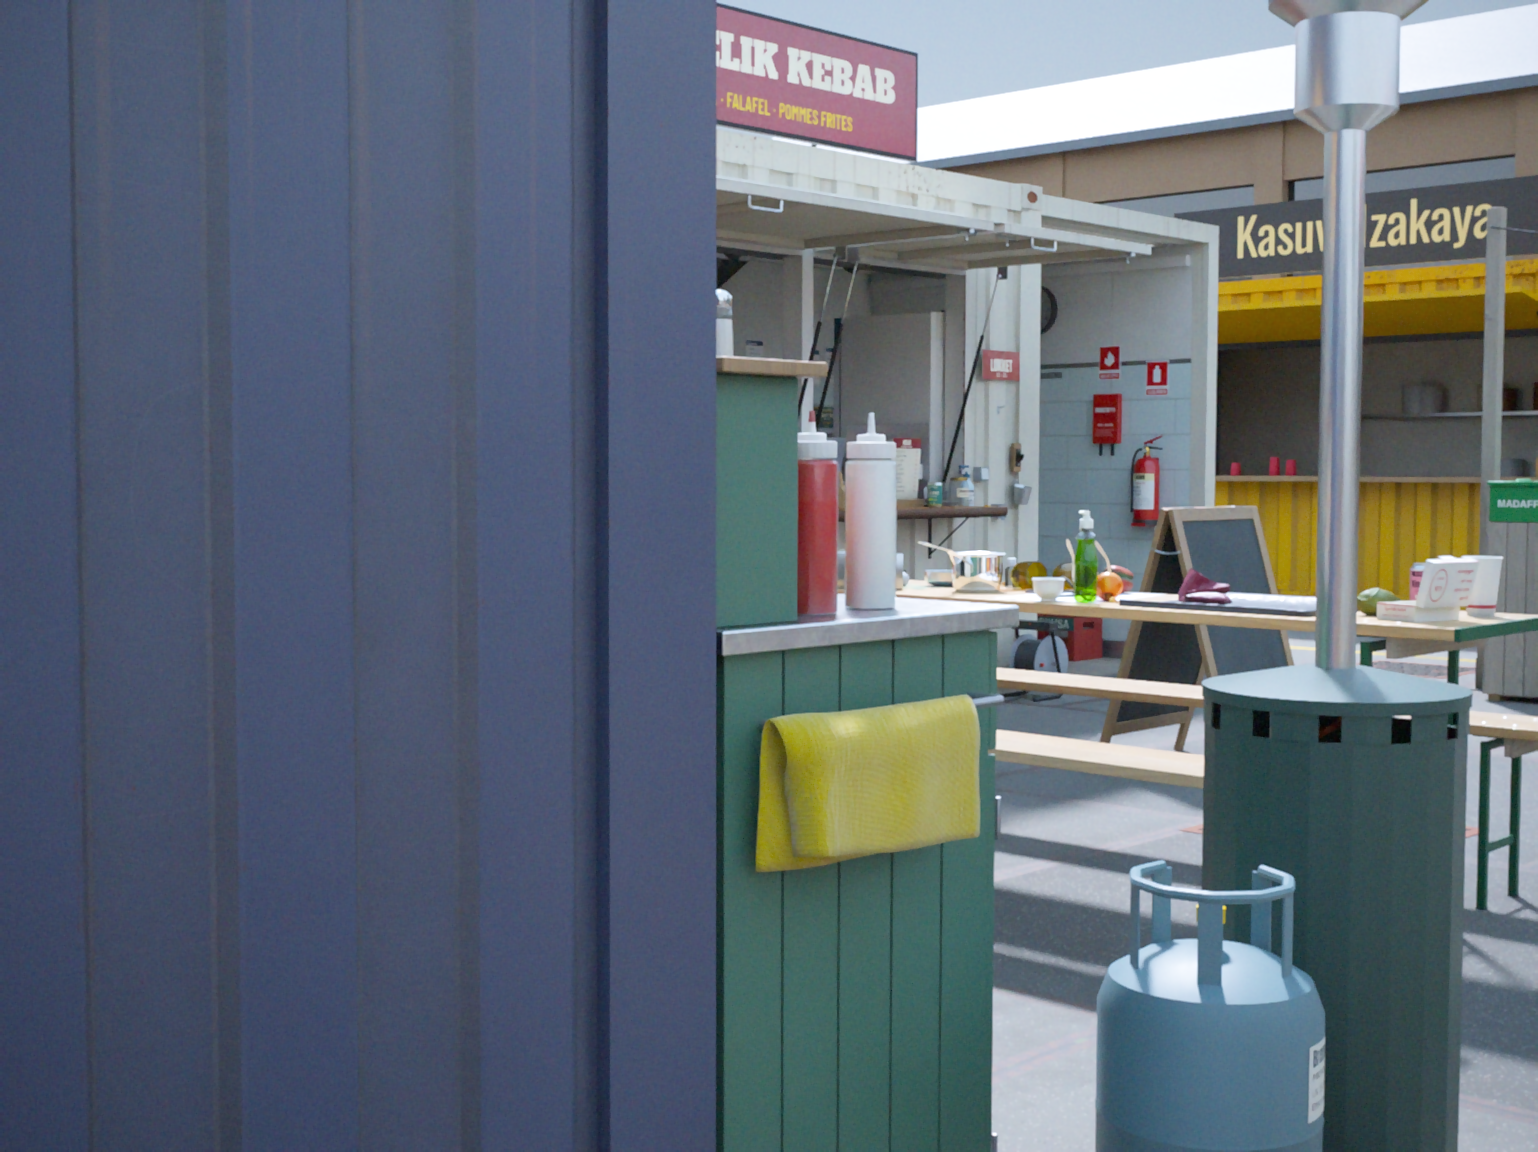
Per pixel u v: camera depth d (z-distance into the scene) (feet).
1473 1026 12.263
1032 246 24.750
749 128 25.427
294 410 5.761
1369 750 8.719
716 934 7.341
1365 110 8.969
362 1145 6.123
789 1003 7.599
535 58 6.379
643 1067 6.920
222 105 5.562
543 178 6.425
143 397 5.465
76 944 5.324
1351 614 9.226
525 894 6.499
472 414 6.269
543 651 6.512
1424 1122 8.890
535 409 6.442
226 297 5.595
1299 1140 7.955
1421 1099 8.869
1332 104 8.963
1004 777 22.078
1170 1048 7.914
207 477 5.620
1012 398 30.163
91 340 5.344
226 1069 5.728
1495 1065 11.463
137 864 5.513
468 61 6.202
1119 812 19.851
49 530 5.217
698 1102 7.135
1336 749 8.742
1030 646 29.629
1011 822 19.279
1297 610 14.089
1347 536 9.192
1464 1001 12.838
